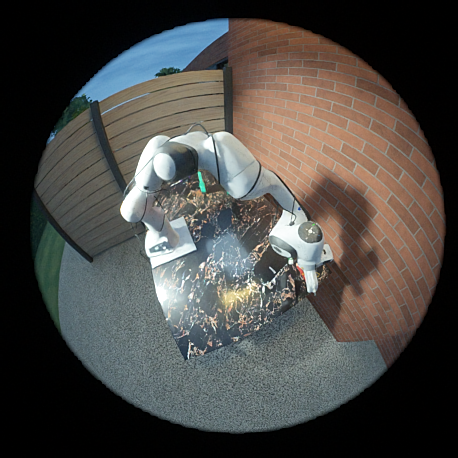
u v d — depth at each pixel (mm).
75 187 819
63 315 694
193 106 1044
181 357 914
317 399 483
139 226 1704
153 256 711
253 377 807
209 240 807
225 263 721
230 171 307
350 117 388
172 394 586
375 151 366
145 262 1554
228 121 1273
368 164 430
